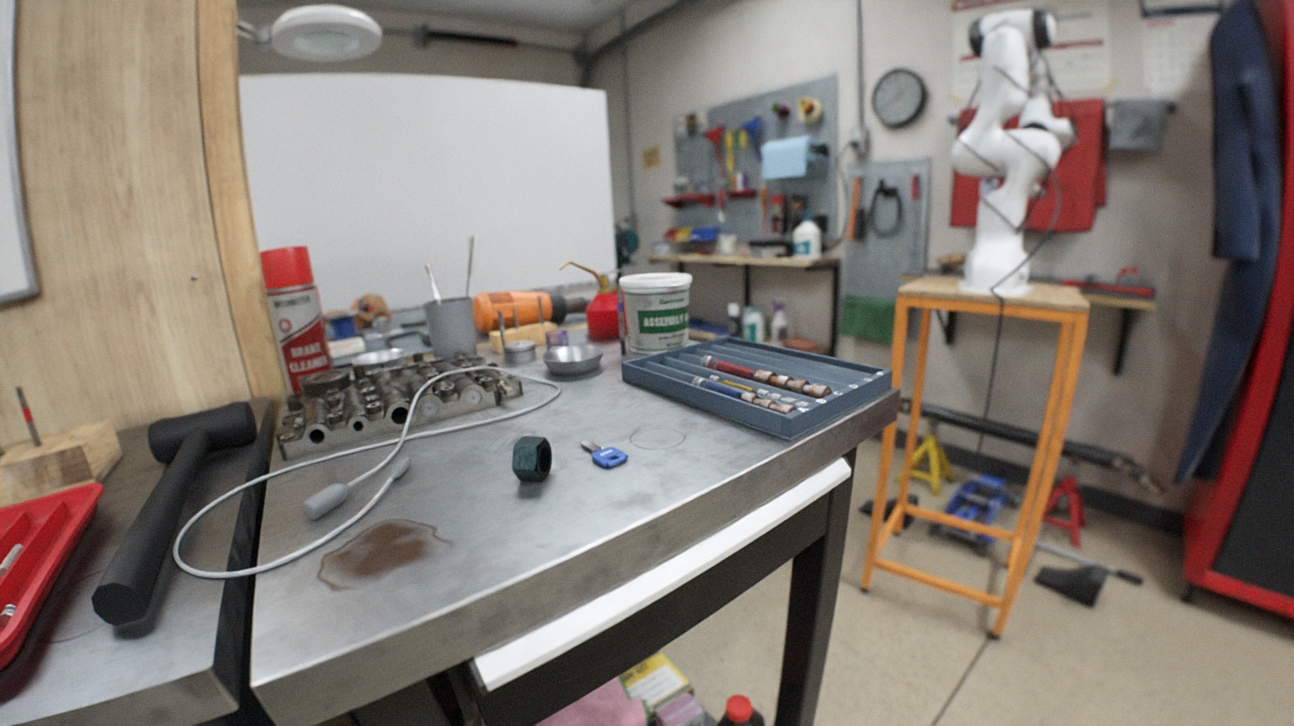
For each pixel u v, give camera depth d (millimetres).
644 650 358
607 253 1995
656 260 3109
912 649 1131
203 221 510
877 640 1179
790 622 616
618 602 301
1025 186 956
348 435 426
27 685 127
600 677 334
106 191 422
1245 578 875
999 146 958
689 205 3048
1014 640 1092
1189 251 1173
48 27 315
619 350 734
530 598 256
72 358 428
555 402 521
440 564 260
